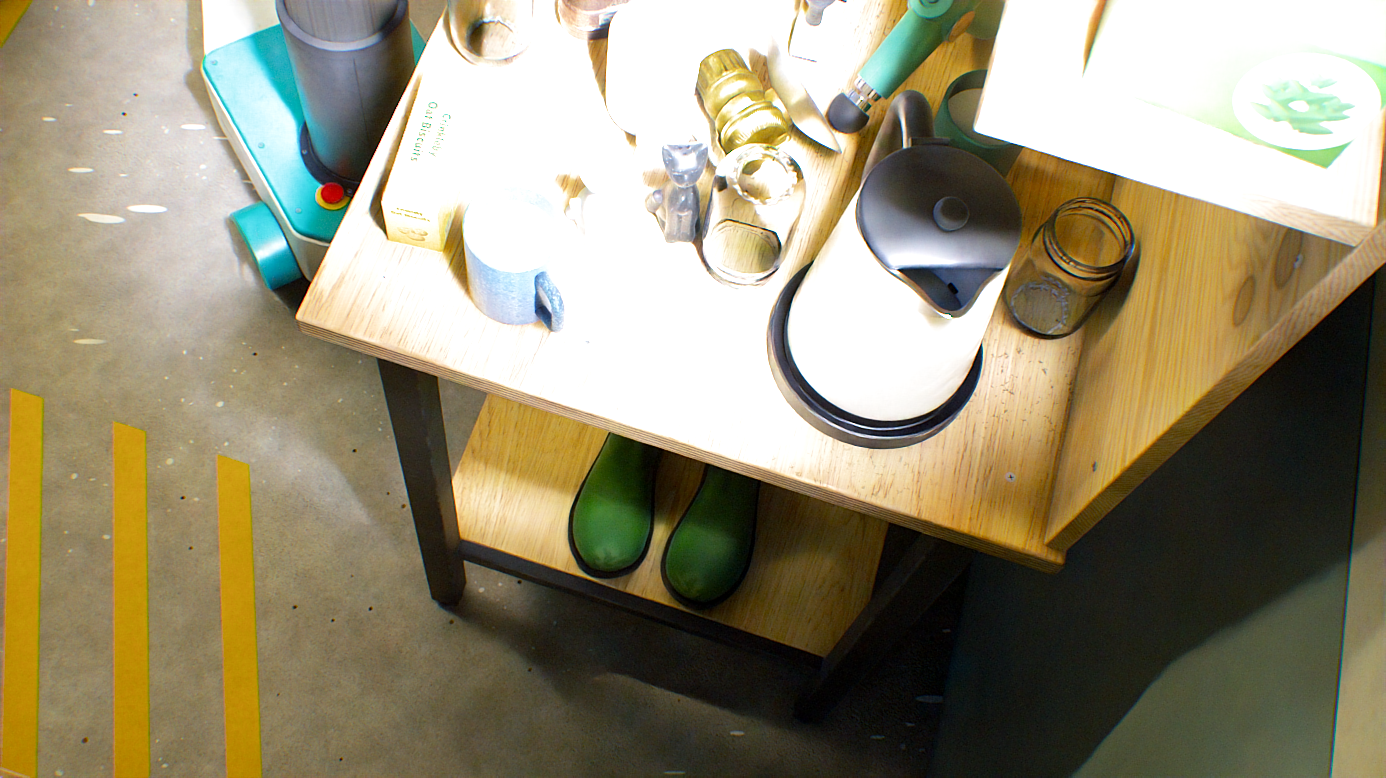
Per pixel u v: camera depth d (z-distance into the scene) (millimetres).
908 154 983
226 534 1967
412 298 1144
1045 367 1175
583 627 1961
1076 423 1122
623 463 1764
